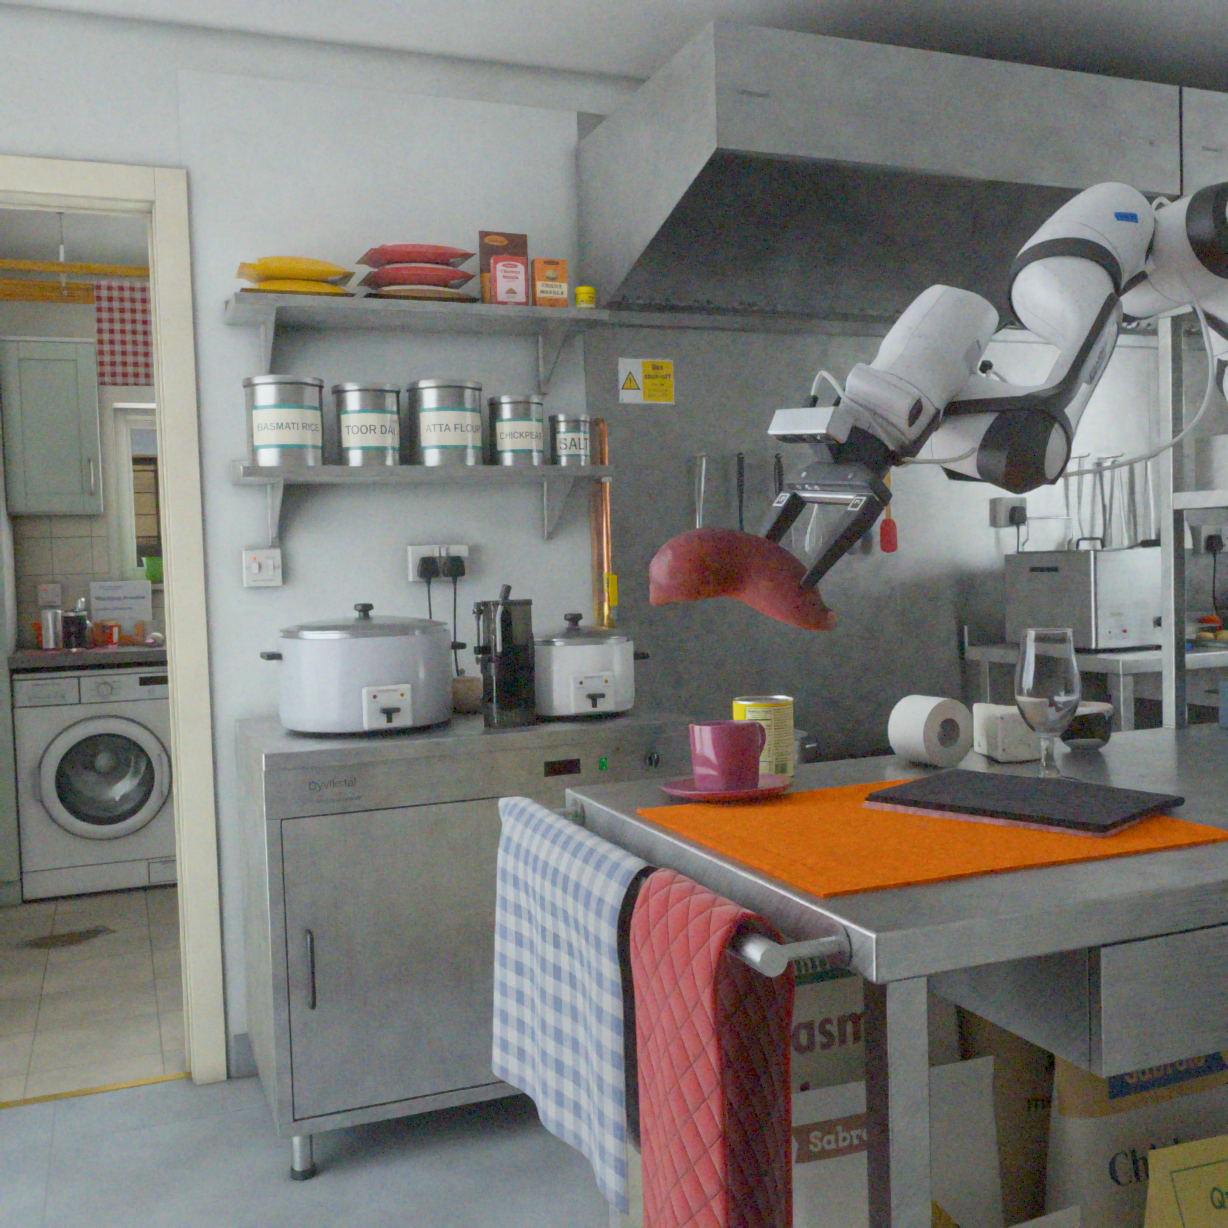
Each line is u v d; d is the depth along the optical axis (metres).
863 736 3.606
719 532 1.134
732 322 3.369
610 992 1.195
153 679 4.751
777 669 3.497
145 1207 2.388
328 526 3.033
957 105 2.708
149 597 5.111
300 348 2.996
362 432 2.848
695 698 3.406
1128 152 2.883
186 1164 2.556
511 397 2.983
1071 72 2.817
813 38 2.574
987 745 1.716
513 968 1.476
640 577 3.336
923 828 1.282
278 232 2.969
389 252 2.864
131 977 3.749
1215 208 1.326
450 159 3.115
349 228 3.030
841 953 0.982
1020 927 0.995
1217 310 1.434
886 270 3.541
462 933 2.554
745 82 2.520
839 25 2.993
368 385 2.842
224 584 2.948
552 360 3.130
